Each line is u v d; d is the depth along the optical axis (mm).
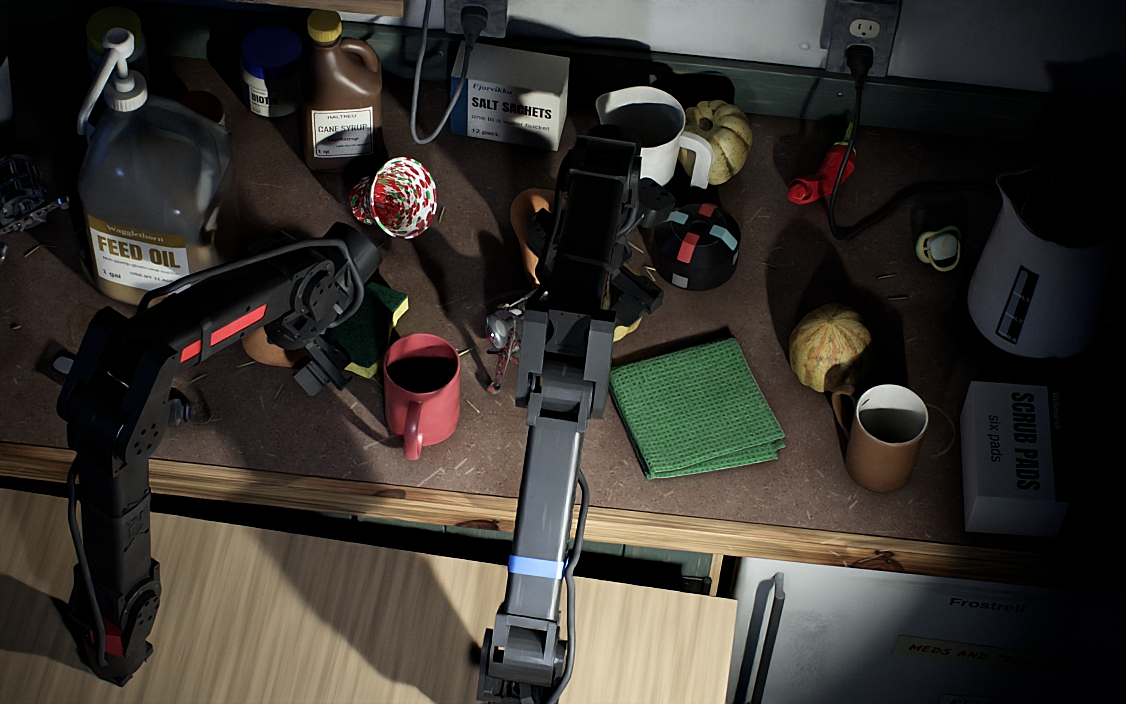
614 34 2810
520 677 2289
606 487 2541
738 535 2513
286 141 2818
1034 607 2616
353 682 2397
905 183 2817
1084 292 2551
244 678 2394
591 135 2488
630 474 2552
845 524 2525
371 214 2685
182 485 2545
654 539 2535
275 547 2489
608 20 2793
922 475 2566
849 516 2531
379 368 2618
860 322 2599
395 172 2709
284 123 2835
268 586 2460
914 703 2814
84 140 2807
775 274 2725
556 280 2260
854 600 2641
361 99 2692
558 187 2432
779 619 2609
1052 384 2596
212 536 2494
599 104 2717
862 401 2514
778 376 2639
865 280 2725
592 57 2824
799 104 2852
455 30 2761
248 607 2444
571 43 2835
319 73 2666
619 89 2863
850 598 2638
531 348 2238
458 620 2445
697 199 2788
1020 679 2745
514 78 2757
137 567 2280
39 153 2792
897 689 2791
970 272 2712
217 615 2437
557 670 2292
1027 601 2608
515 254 2728
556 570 2274
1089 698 2766
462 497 2526
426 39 2828
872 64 2713
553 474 2267
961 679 2758
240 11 2846
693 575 2630
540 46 2824
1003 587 2590
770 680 2803
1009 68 2786
